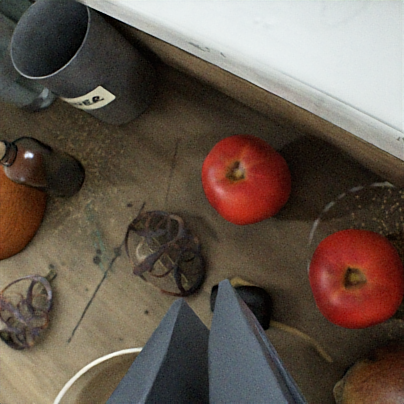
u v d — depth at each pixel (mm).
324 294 304
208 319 383
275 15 165
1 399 440
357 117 151
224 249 388
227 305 73
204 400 74
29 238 453
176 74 433
